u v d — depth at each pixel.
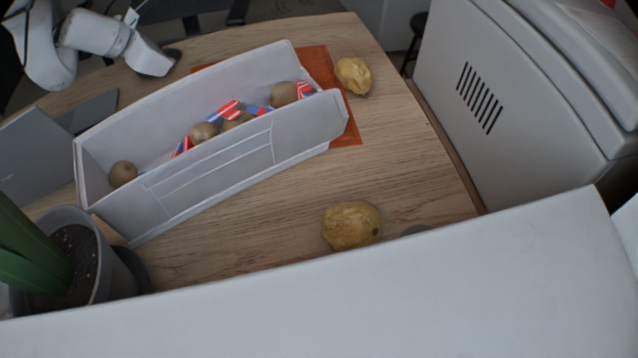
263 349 0.162
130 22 0.460
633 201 0.174
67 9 2.515
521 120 0.349
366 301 0.175
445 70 0.484
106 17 0.413
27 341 0.151
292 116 0.411
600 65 0.200
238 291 0.176
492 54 0.359
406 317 0.171
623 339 0.155
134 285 0.373
